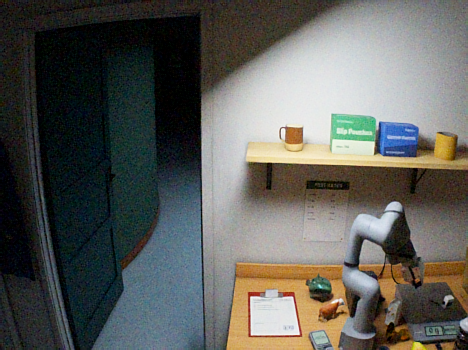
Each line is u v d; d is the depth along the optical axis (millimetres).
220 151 1792
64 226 2282
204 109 1736
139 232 4052
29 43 1799
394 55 1589
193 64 12202
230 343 1442
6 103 1849
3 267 2091
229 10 1625
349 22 1579
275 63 1664
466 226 1749
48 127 2031
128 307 3132
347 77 1643
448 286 1588
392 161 1462
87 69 2540
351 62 1624
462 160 1489
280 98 1701
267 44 1647
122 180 3618
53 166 2110
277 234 1866
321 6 1576
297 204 1817
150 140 4377
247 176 1808
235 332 1507
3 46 1768
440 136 1498
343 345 1364
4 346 2226
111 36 3188
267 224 1858
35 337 2266
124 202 3682
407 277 1439
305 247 1869
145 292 3362
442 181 1707
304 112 1705
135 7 1647
